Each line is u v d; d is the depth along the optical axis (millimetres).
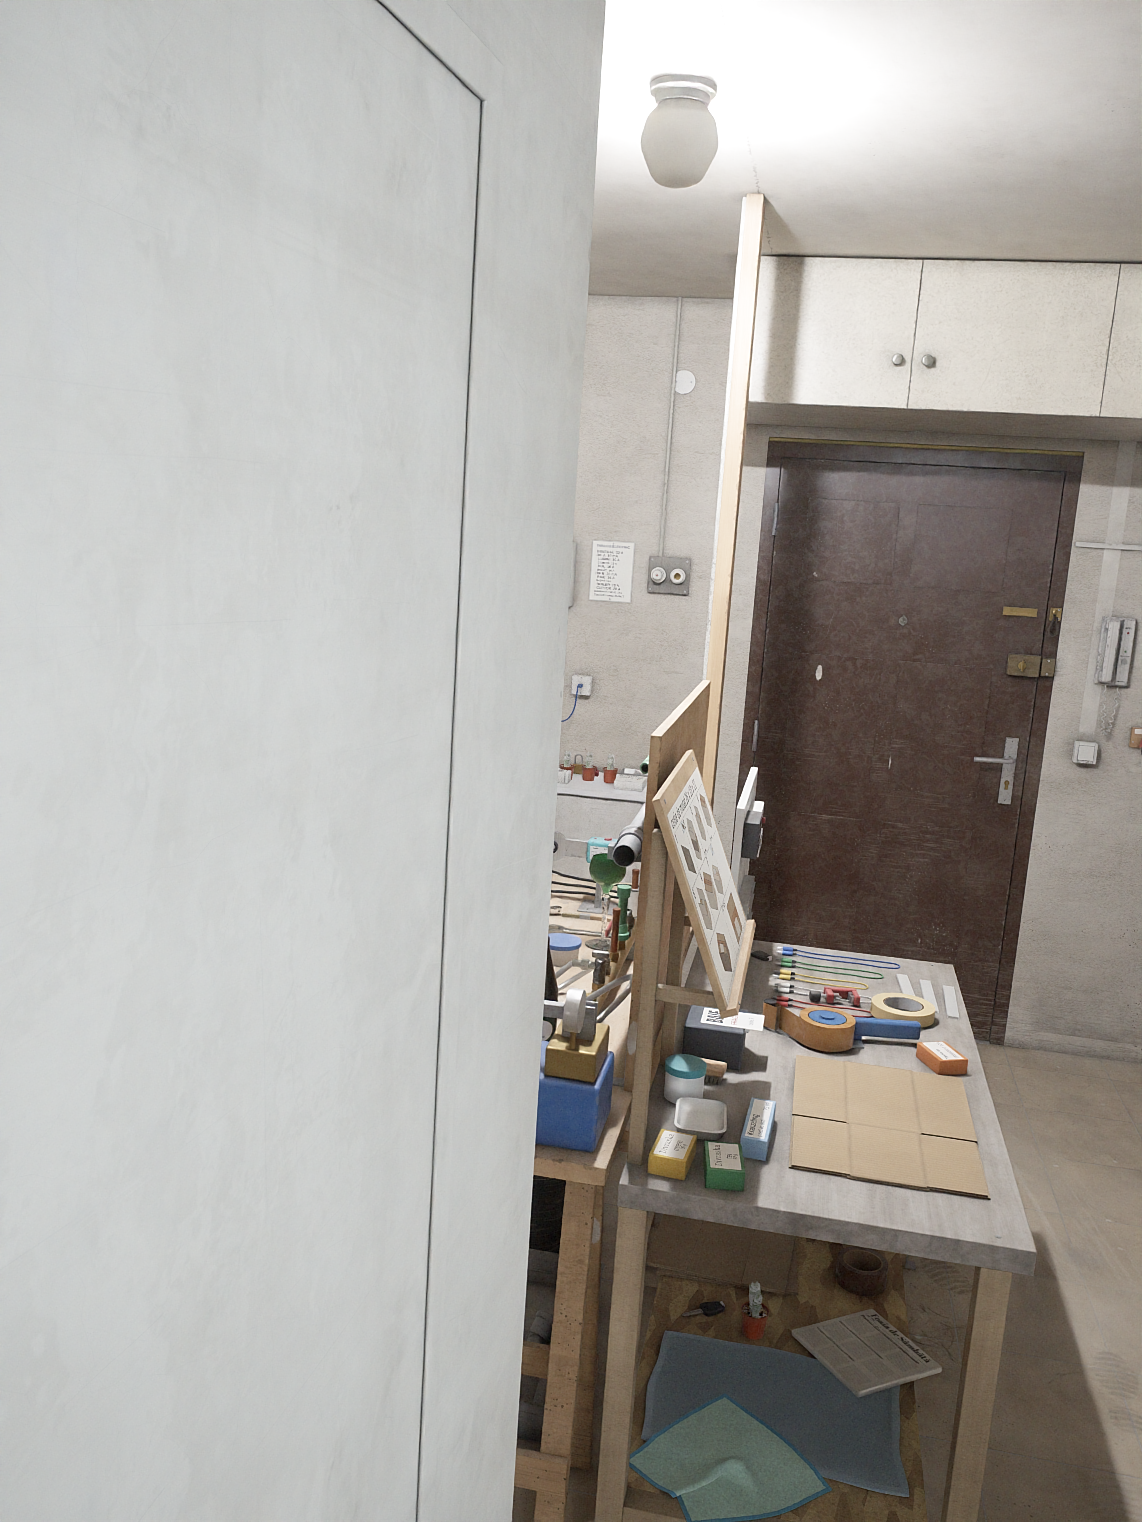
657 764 2020
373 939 392
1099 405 3458
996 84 2175
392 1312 446
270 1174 344
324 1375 394
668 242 3499
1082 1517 2305
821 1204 1842
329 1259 388
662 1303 2487
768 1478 2037
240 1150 326
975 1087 2281
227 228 273
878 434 4240
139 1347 290
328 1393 399
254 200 282
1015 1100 4059
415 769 409
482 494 434
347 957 375
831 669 4407
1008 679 4294
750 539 4387
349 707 358
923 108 2315
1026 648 4264
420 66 355
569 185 492
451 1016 464
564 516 536
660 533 4438
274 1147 344
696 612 4469
